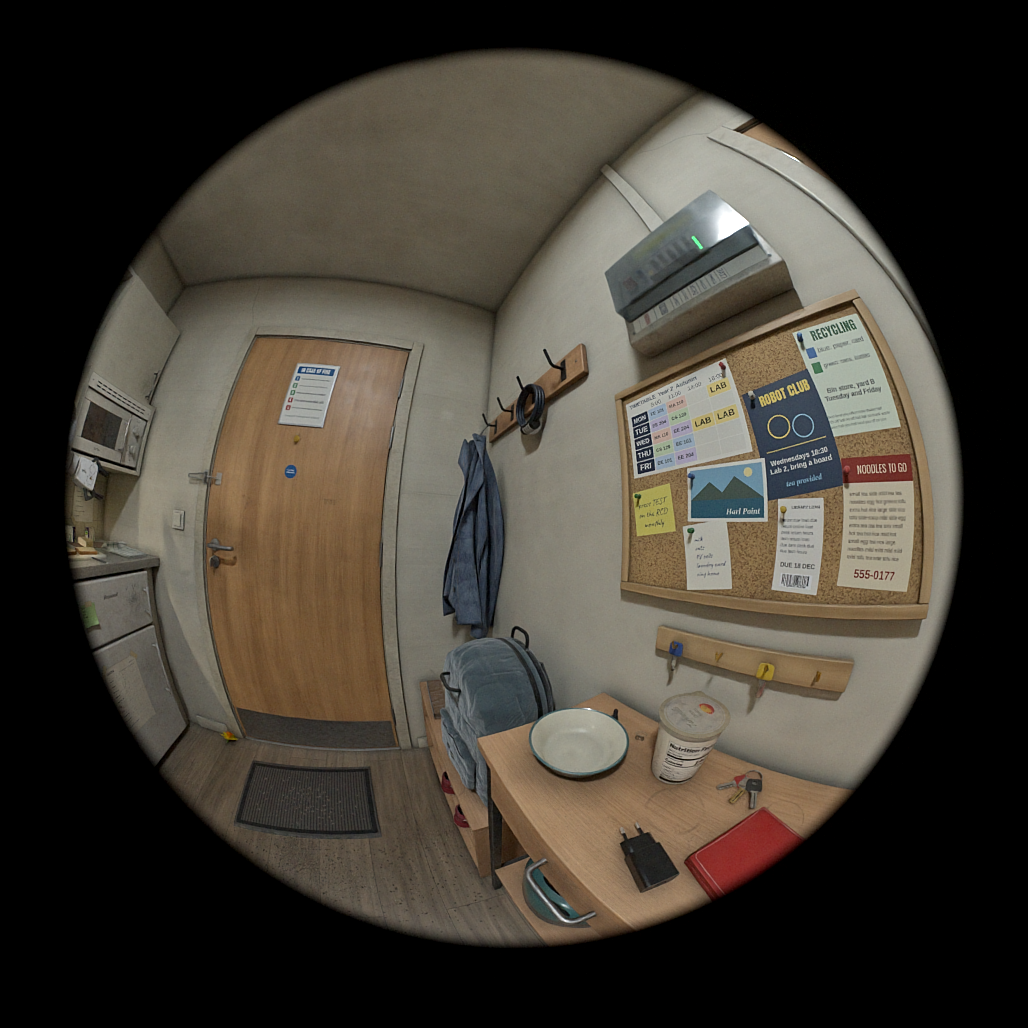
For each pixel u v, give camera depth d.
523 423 0.777
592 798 0.152
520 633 0.737
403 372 1.033
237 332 0.603
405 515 0.992
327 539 0.830
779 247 0.118
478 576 0.885
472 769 0.355
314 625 0.751
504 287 1.108
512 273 1.009
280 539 0.731
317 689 0.692
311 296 0.797
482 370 1.225
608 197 0.419
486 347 1.251
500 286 1.101
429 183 0.468
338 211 0.476
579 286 0.584
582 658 0.483
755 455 0.227
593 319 0.535
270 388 0.728
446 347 1.142
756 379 0.216
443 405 1.112
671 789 0.134
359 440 0.926
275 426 0.744
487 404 1.219
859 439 0.099
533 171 0.443
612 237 0.440
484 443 0.969
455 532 0.948
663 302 0.290
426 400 1.076
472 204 0.599
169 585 0.388
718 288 0.202
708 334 0.278
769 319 0.181
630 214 0.366
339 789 0.423
